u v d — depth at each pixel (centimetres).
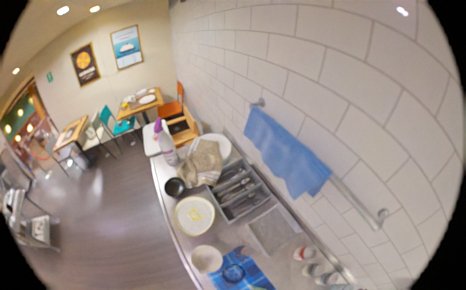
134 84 192.4
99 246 76.9
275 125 41.7
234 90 70.7
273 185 64.2
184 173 69.8
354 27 15.0
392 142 15.3
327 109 30.6
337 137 29.9
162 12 143.5
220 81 81.2
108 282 45.5
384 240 13.2
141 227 113.0
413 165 9.6
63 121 129.8
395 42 7.9
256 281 33.3
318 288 24.2
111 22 108.4
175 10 117.4
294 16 26.6
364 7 9.8
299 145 35.3
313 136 37.6
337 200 32.8
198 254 41.5
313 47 27.0
